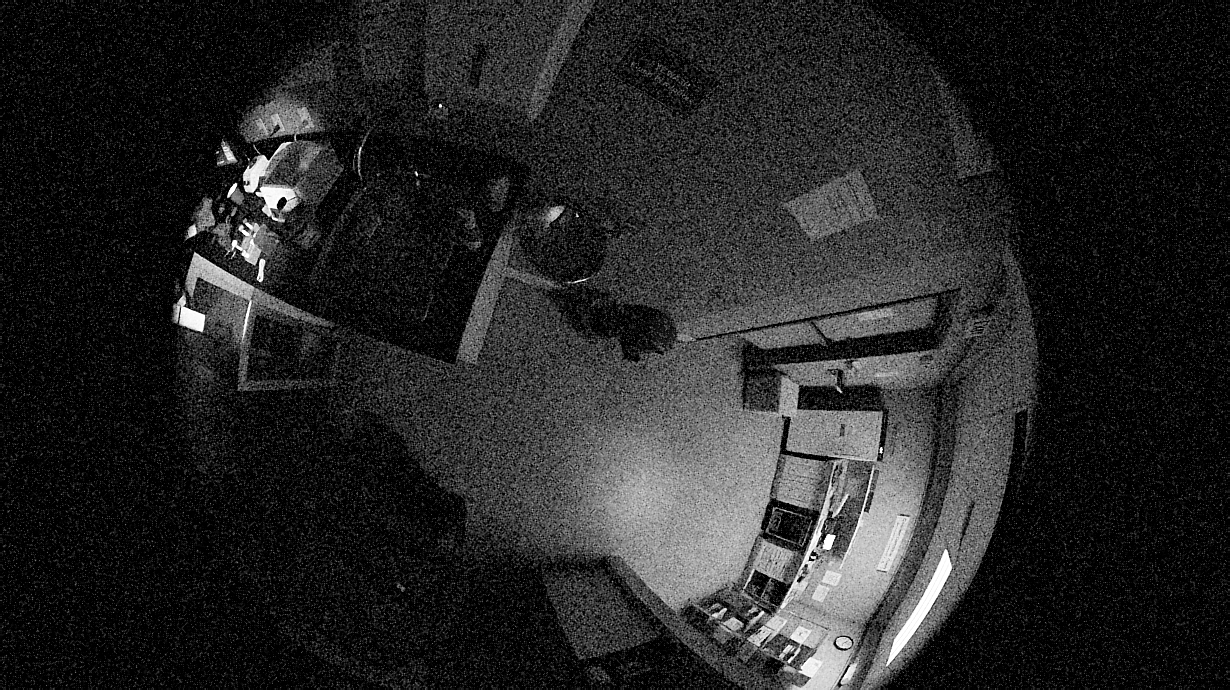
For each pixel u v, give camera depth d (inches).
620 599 46.57
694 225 31.02
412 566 22.00
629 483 69.96
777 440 111.50
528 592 50.88
